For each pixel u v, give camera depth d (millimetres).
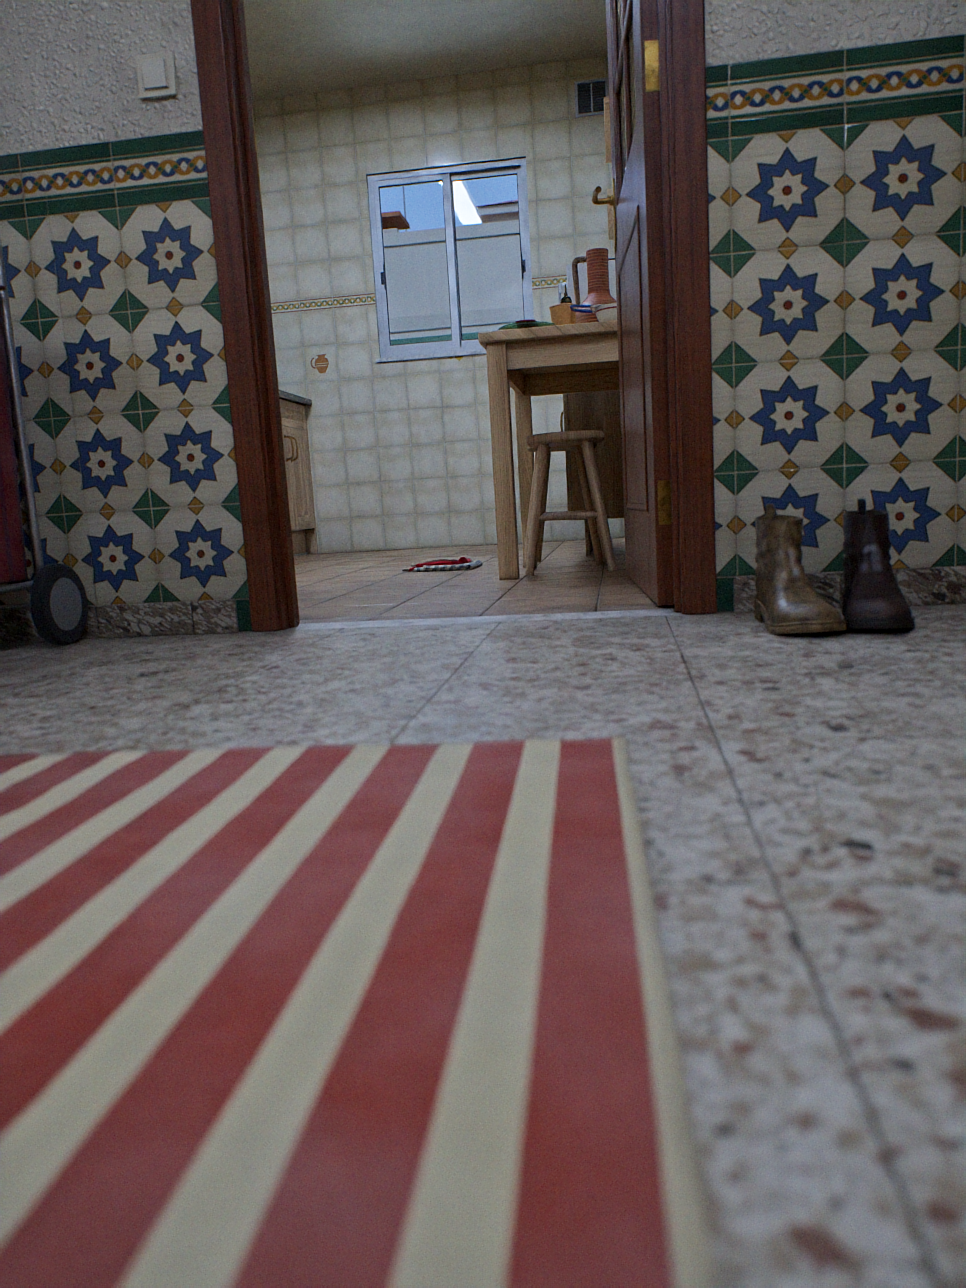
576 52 4807
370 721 1051
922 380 1680
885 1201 308
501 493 2833
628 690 1135
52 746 1021
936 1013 414
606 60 4858
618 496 3646
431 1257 286
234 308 1822
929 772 752
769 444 1734
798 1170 324
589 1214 299
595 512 2928
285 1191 317
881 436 1705
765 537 1597
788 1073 378
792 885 555
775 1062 386
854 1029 406
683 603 1803
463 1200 309
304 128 5129
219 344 1851
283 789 779
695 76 1640
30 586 1840
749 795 722
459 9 4322
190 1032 419
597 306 2750
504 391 2783
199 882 590
